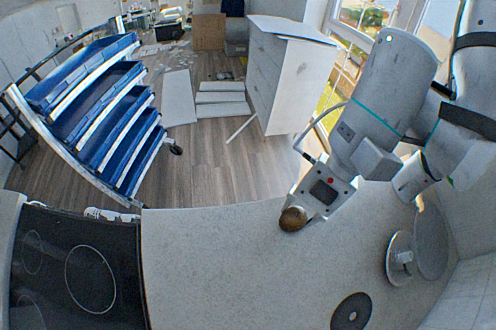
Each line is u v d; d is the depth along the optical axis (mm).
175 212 315
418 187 264
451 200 223
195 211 321
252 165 1437
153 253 251
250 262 258
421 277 137
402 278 152
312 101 1207
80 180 1169
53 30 1810
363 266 221
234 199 1239
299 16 1246
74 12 2437
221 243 282
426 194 311
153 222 295
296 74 991
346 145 174
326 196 216
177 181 1304
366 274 205
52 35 1882
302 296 201
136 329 132
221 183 1319
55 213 255
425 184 241
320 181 226
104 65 511
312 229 298
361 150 150
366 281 193
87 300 140
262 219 317
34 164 1135
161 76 2321
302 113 1301
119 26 627
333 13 1037
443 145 89
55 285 125
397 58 103
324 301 185
